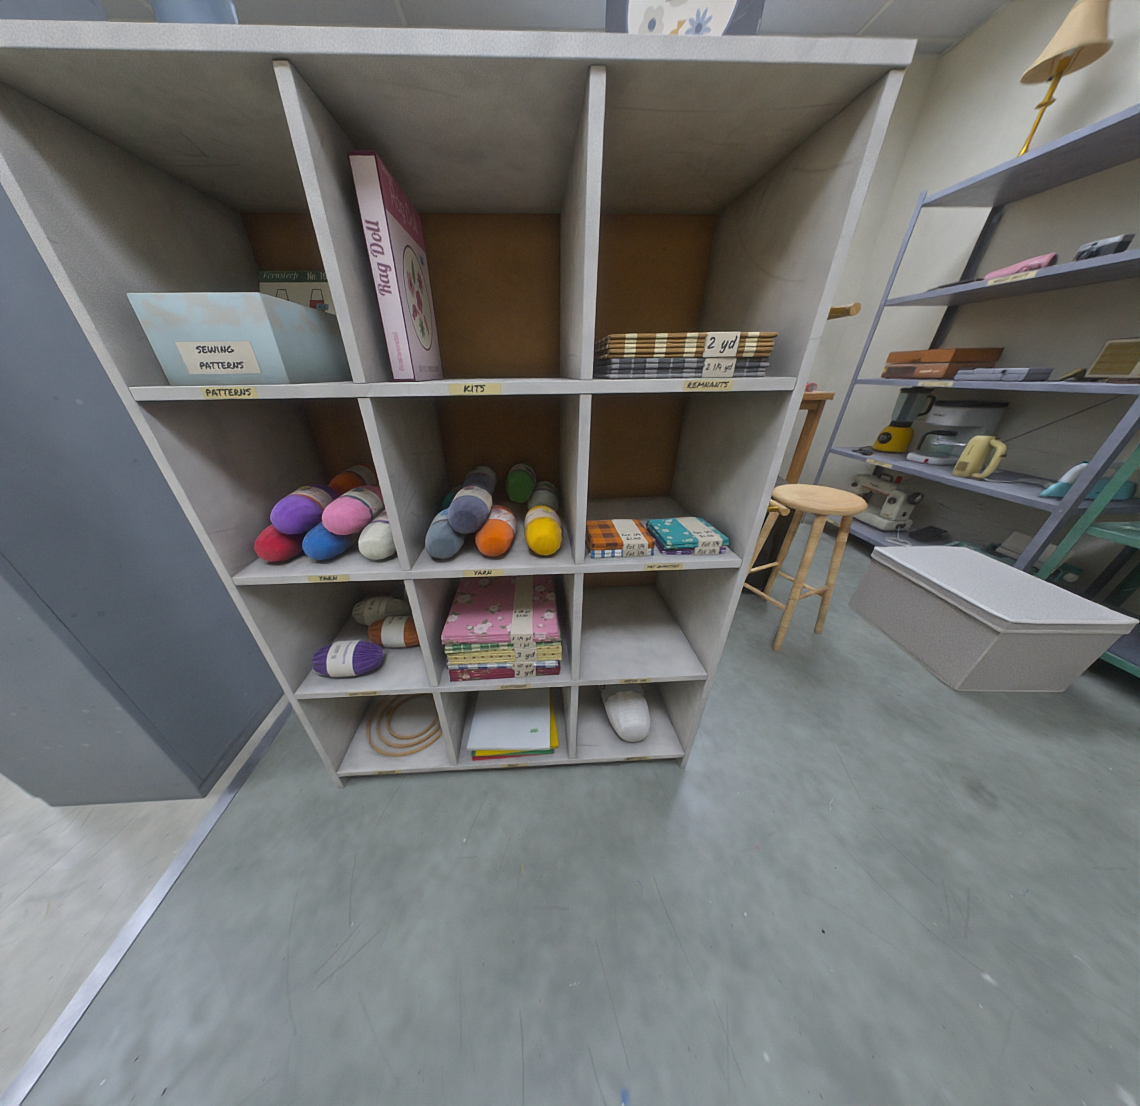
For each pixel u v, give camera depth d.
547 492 0.838
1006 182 1.516
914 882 0.771
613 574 1.119
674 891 0.762
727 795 0.932
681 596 0.943
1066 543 1.285
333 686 0.791
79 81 0.370
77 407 0.700
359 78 0.371
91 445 0.721
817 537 1.220
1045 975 0.651
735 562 0.660
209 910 0.744
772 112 0.428
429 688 0.785
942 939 0.693
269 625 0.711
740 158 0.521
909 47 0.358
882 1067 0.568
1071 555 1.456
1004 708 1.158
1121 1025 0.601
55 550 0.661
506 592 0.878
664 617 0.997
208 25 0.330
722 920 0.721
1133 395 1.389
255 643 1.121
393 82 0.376
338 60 0.349
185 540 0.908
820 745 1.053
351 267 0.457
